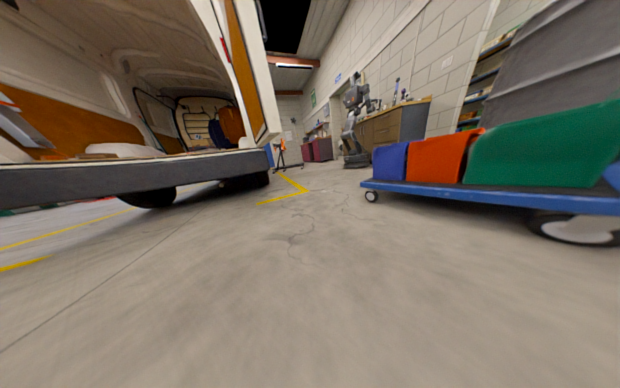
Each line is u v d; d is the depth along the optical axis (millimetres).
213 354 340
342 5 3109
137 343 406
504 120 883
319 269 494
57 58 1622
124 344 414
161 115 2705
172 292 525
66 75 1642
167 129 2783
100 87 1869
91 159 1224
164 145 2491
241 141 1869
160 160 1246
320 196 1288
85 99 1701
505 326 325
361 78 3013
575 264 443
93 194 1114
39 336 511
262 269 539
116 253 894
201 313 429
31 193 1050
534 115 805
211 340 364
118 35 1824
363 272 457
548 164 512
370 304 369
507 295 372
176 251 781
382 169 901
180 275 597
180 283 556
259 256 615
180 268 639
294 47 3790
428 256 484
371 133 2480
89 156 1221
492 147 559
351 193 1229
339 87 3829
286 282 467
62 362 425
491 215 661
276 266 542
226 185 3100
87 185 1096
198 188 3328
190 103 2957
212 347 351
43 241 1337
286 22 3162
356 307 366
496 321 331
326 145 4829
